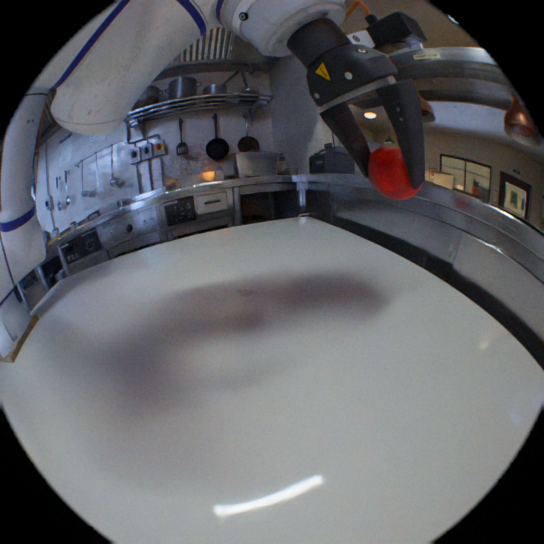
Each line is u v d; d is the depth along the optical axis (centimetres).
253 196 155.3
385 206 43.9
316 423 10.8
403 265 32.1
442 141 247.3
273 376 15.2
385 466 6.0
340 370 14.9
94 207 93.1
